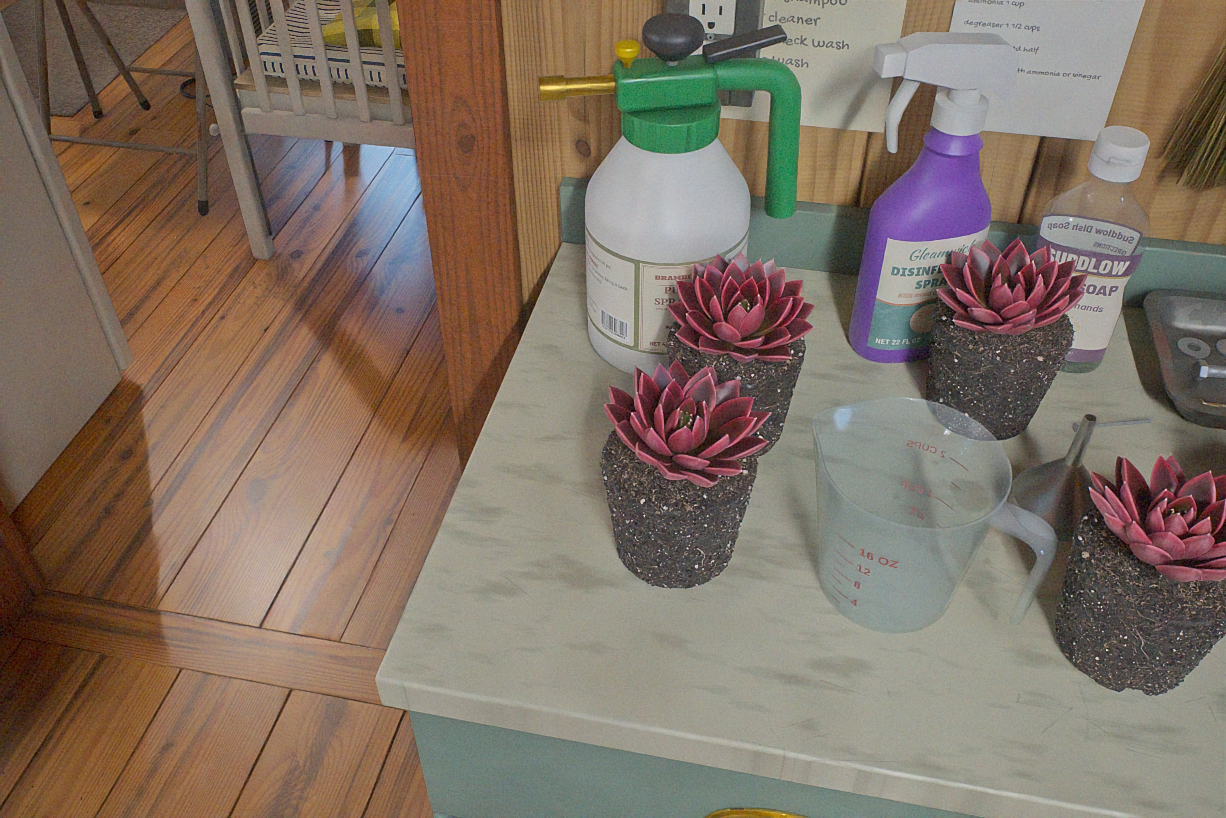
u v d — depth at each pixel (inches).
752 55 32.62
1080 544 24.79
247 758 63.75
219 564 74.45
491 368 44.89
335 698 66.67
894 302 32.87
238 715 65.85
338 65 88.91
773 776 25.39
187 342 92.21
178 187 110.60
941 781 24.19
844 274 38.26
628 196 30.60
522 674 26.27
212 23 86.54
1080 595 24.88
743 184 31.81
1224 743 24.80
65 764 63.54
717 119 30.16
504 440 32.22
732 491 26.02
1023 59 32.79
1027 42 32.44
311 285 98.09
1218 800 23.79
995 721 25.25
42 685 67.47
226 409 86.00
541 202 39.89
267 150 115.99
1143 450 31.75
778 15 33.44
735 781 26.63
